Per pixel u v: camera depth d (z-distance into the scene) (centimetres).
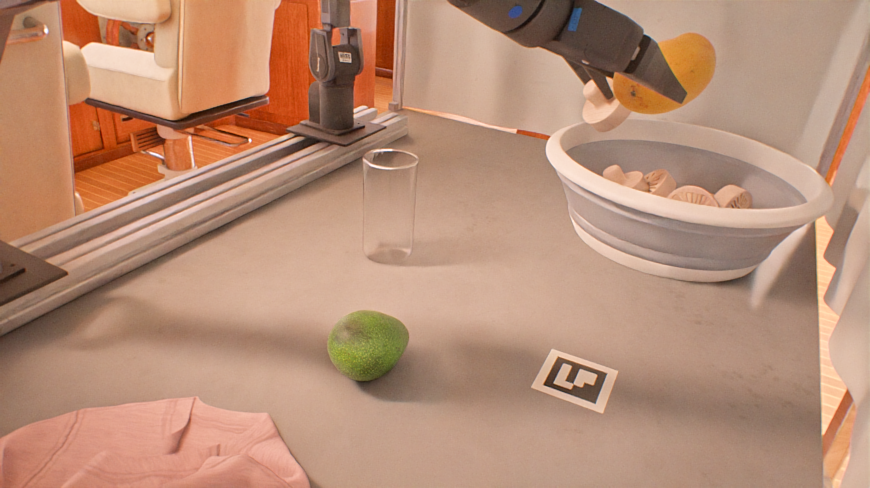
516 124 139.6
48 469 50.5
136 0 212.3
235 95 257.5
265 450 52.0
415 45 143.0
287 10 343.0
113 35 296.2
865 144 96.0
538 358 68.0
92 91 251.9
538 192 108.8
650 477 54.2
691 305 79.5
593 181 80.7
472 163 119.3
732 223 73.6
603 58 44.7
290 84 363.0
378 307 74.7
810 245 97.2
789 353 71.6
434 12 138.2
